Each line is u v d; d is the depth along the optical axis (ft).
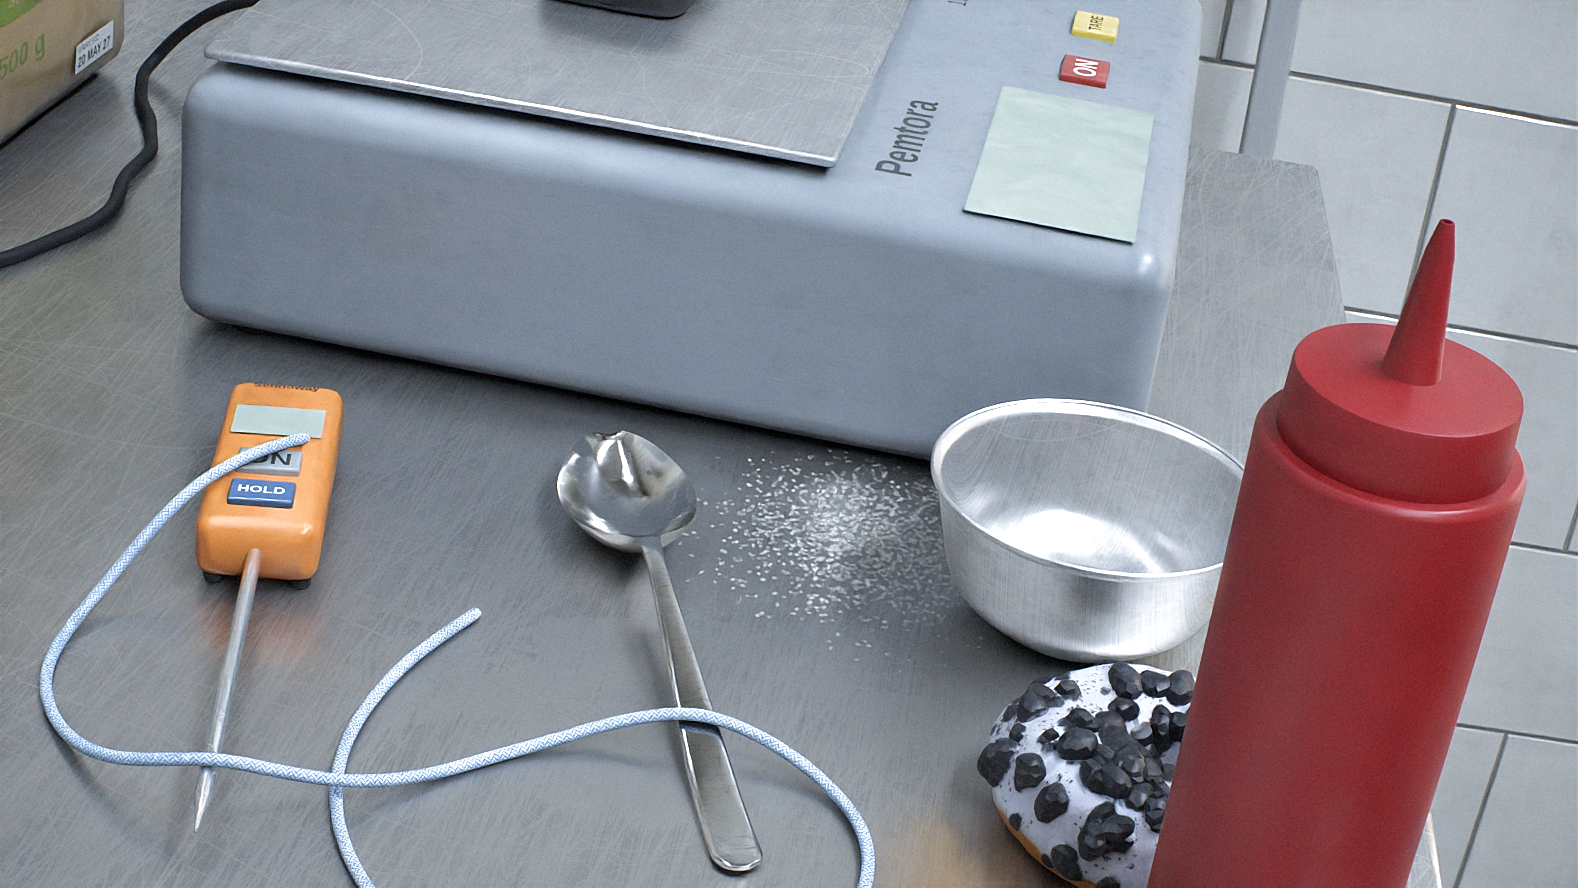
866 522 2.478
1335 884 1.668
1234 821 1.670
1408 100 5.026
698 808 2.042
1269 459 1.578
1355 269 5.215
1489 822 5.833
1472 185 5.095
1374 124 5.060
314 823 1.975
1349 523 1.539
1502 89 4.989
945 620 2.341
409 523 2.378
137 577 2.242
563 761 2.086
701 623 2.290
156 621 2.187
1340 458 1.541
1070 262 2.423
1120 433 2.429
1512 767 5.753
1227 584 1.644
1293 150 5.108
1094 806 1.972
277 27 2.589
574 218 2.495
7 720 2.036
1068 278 2.426
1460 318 5.238
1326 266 3.153
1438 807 5.829
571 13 2.717
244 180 2.544
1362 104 5.043
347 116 2.503
